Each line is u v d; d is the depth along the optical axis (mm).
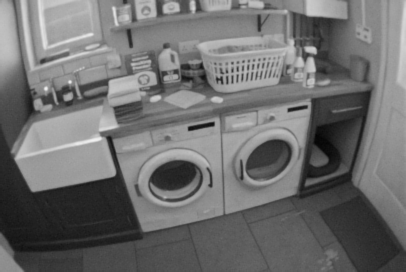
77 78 1706
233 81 1514
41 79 1619
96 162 1392
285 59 1675
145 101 1555
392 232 1556
